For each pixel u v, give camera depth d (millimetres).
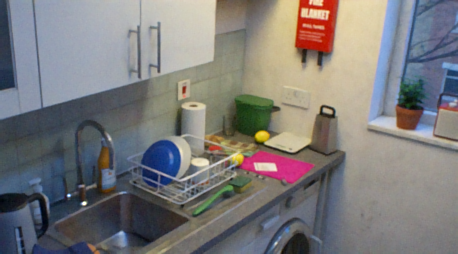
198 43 1939
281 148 2508
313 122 2598
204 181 2118
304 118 2626
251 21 2682
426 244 2376
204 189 2086
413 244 2418
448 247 2312
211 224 1896
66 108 1977
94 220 2044
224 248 1974
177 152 2094
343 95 2452
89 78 1596
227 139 2663
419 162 2297
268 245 2328
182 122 2434
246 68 2782
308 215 2552
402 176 2366
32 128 1886
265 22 2628
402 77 2292
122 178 2237
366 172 2479
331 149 2485
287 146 2531
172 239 1799
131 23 1664
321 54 2447
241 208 2005
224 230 1859
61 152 2015
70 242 1781
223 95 2719
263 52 2684
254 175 2274
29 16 1387
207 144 2553
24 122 1854
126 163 2305
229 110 2797
